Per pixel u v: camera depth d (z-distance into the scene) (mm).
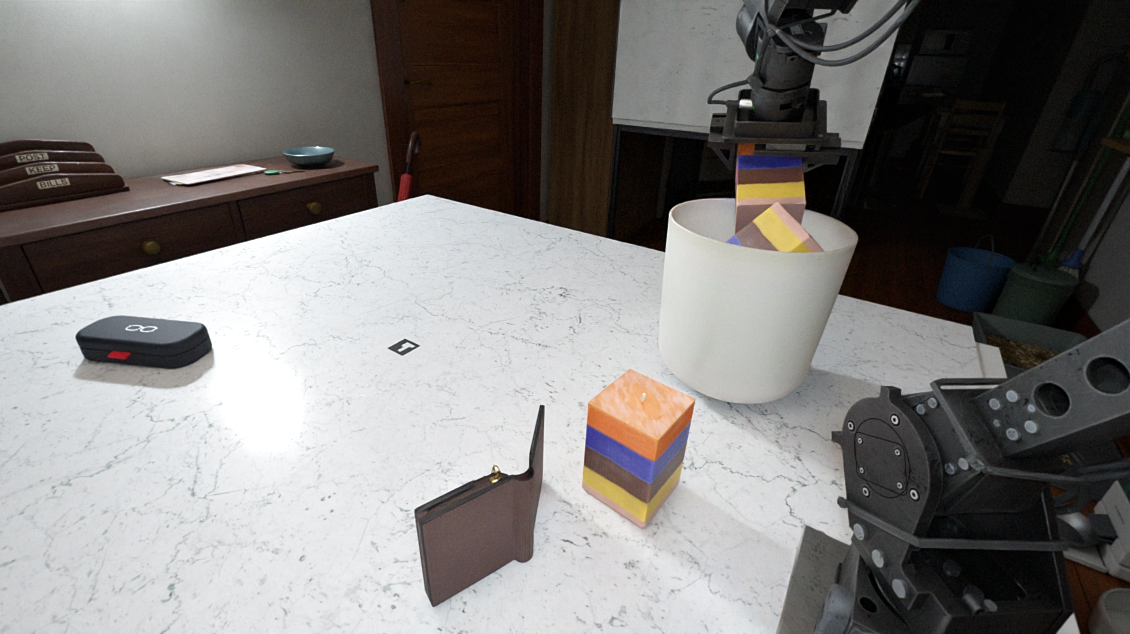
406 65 2007
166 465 489
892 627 294
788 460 518
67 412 554
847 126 1759
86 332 637
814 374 663
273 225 1280
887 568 300
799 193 534
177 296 816
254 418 554
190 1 1290
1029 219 3770
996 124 4064
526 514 380
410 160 1880
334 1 1609
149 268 914
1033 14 4669
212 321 745
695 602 380
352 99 1755
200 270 912
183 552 405
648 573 400
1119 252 2016
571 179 2881
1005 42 5557
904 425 287
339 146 1760
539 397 602
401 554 409
